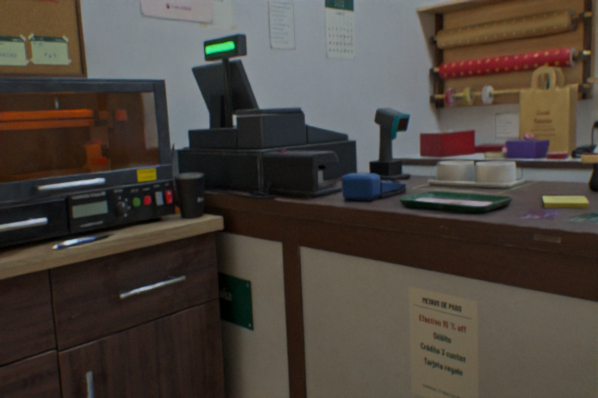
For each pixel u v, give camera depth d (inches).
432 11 121.88
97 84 50.90
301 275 53.57
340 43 103.91
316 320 52.84
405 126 62.21
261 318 58.84
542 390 37.88
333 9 102.00
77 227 50.36
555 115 99.63
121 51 73.70
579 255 34.80
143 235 51.40
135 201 54.01
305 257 52.86
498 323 39.56
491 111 121.47
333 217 48.31
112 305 50.33
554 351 36.97
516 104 117.44
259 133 59.97
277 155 55.58
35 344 45.80
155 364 53.84
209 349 58.29
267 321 58.18
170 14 78.34
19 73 64.53
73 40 68.84
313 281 52.48
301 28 96.73
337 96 104.44
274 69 92.83
